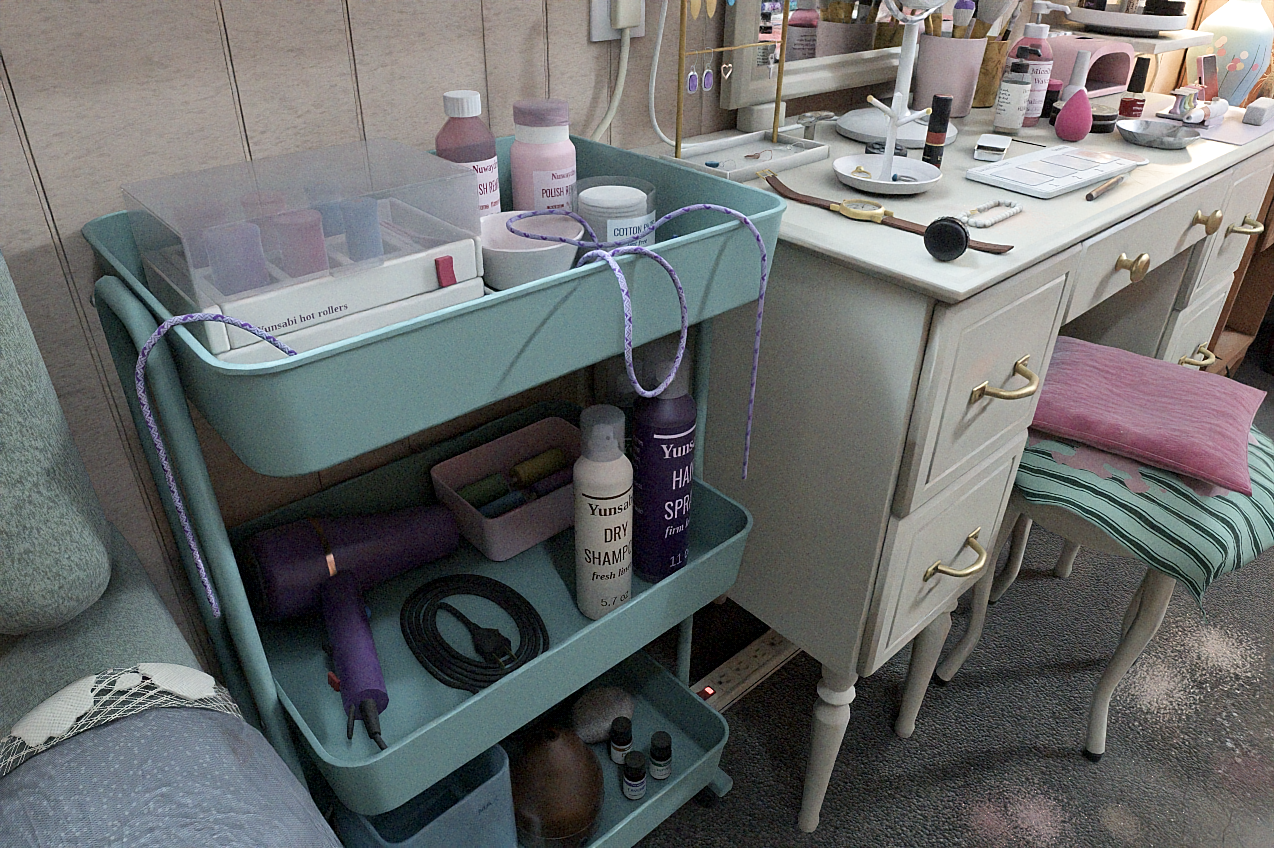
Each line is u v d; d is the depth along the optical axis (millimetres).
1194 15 1924
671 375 579
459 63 760
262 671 589
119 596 495
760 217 608
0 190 567
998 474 879
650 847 1031
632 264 544
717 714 972
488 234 694
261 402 418
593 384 1050
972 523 886
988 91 1144
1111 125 1045
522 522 833
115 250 607
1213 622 1363
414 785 614
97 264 627
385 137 742
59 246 606
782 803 1084
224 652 693
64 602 422
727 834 1047
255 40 639
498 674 719
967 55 1049
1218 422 951
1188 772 1120
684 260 577
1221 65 1703
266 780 392
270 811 373
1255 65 1685
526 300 498
